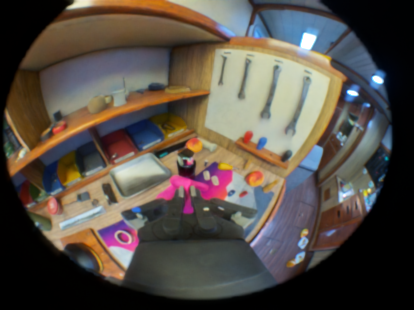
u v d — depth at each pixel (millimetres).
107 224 136
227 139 521
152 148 469
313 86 170
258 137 399
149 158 443
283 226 520
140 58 389
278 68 227
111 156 409
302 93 201
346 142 509
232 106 420
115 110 229
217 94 438
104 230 107
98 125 408
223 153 520
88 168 306
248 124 407
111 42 177
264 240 424
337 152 698
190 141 478
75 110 265
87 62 195
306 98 209
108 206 203
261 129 377
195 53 401
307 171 685
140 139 547
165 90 432
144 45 344
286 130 282
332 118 1119
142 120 590
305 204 690
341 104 722
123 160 411
